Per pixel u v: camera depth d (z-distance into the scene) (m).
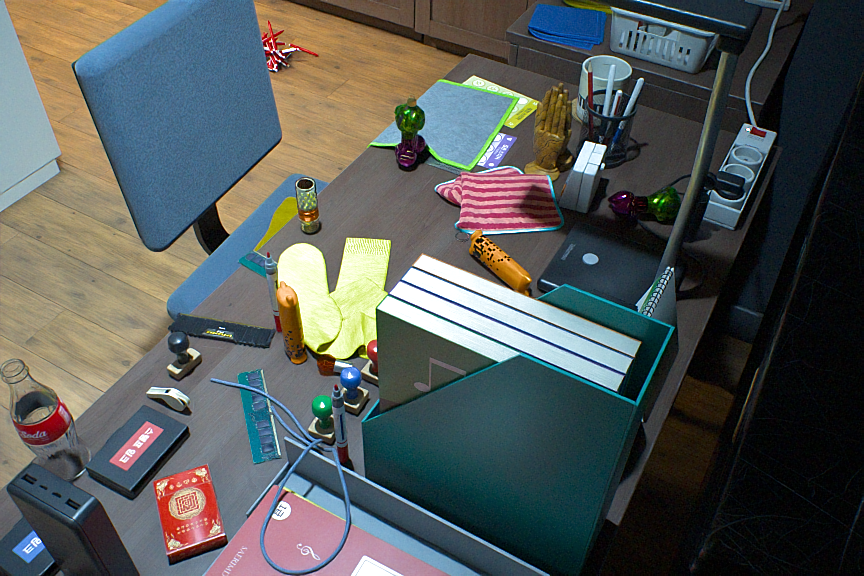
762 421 0.587
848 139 0.884
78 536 0.657
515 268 1.074
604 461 0.644
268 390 0.967
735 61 0.833
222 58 1.390
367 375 0.969
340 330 1.034
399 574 0.772
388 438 0.800
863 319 0.662
